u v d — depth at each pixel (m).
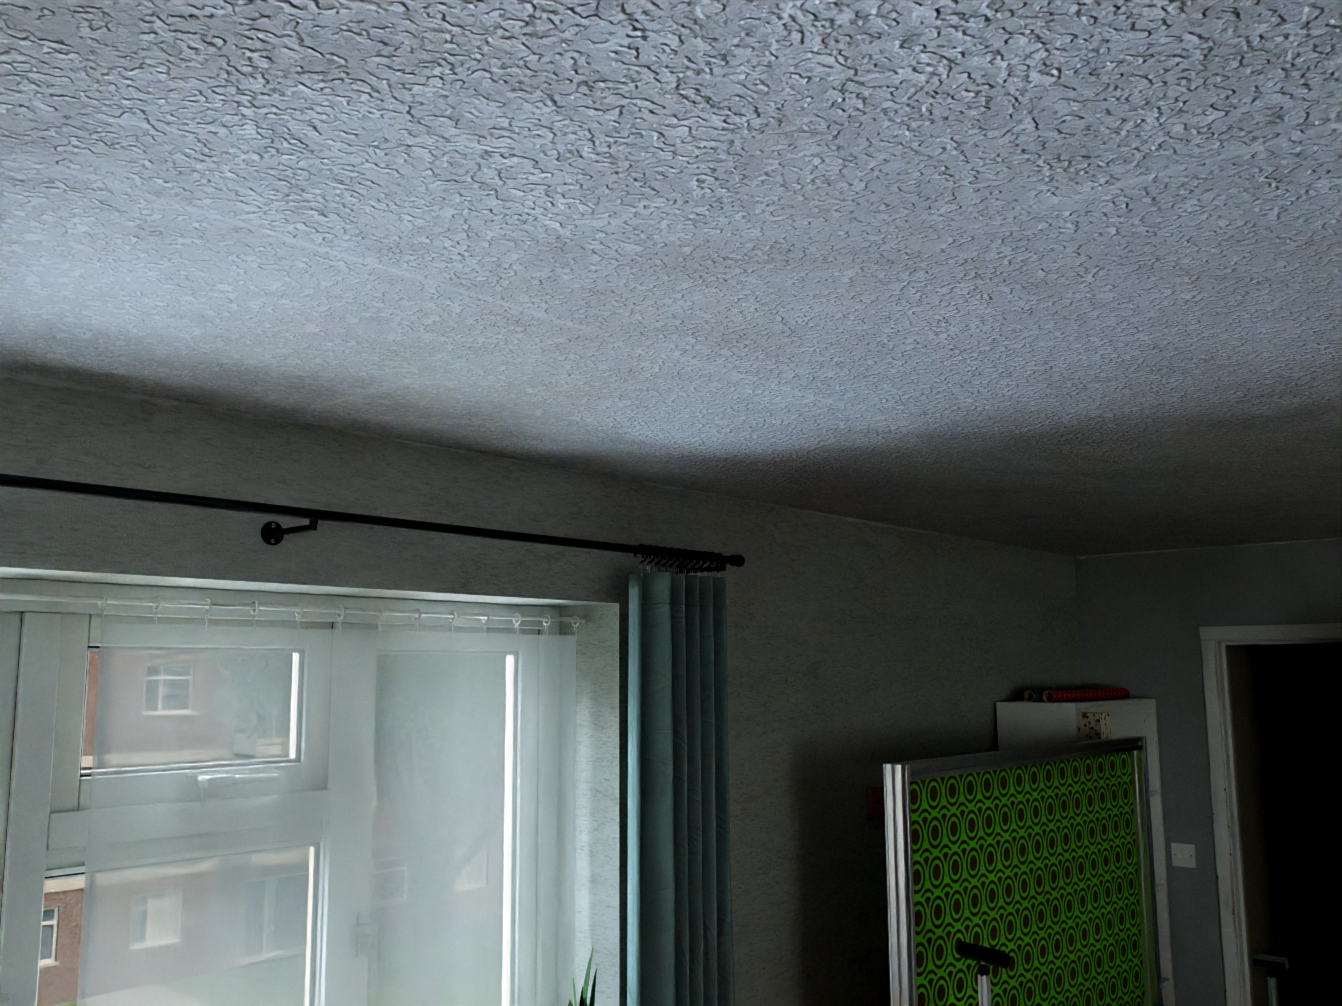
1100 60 0.895
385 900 2.346
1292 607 4.230
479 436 2.298
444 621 2.606
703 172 1.091
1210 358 1.753
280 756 2.166
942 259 1.325
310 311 1.502
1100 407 2.075
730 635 3.045
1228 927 4.254
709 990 2.590
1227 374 1.848
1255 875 4.808
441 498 2.382
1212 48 0.878
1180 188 1.133
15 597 1.864
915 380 1.875
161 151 1.041
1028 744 4.003
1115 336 1.635
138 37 0.855
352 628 2.427
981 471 2.733
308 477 2.156
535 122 0.990
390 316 1.525
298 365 1.764
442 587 2.362
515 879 2.582
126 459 1.907
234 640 2.250
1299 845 6.158
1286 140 1.032
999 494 3.091
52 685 1.977
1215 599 4.406
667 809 2.533
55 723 1.993
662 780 2.546
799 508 3.334
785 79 0.921
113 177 1.095
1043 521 3.655
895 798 2.645
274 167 1.075
